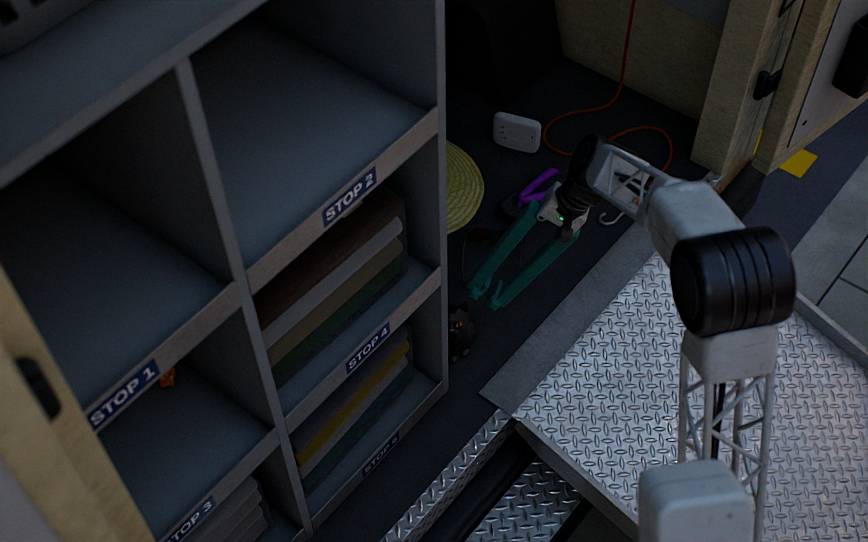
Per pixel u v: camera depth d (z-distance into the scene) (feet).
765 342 4.317
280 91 5.179
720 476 3.516
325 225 4.727
